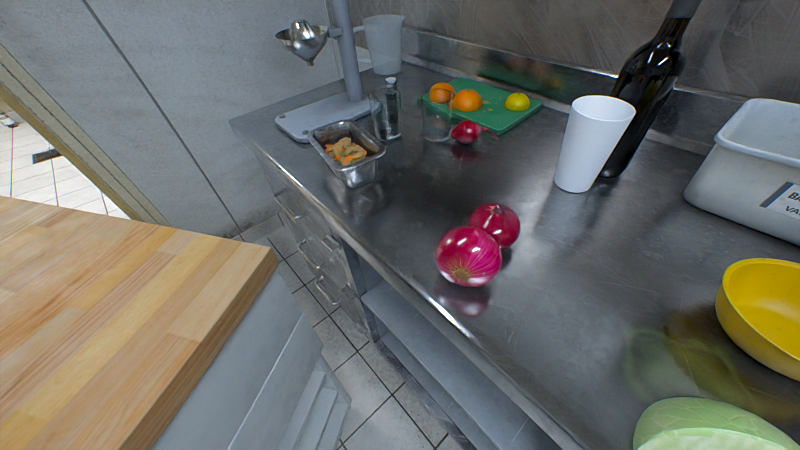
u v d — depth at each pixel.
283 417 0.560
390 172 0.621
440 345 0.752
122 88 1.044
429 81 0.940
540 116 0.748
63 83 0.959
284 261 1.599
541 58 0.749
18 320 0.374
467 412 0.648
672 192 0.532
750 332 0.314
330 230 0.707
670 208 0.505
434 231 0.501
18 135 2.784
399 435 1.036
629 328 0.370
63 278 0.415
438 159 0.643
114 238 0.463
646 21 0.591
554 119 0.734
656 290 0.403
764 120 0.506
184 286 0.393
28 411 0.303
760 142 0.520
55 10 0.886
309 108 0.818
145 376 0.317
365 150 0.611
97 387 0.313
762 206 0.437
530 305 0.399
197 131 1.249
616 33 0.632
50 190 2.170
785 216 0.427
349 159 0.597
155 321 0.360
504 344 0.365
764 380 0.326
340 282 0.952
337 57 1.464
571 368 0.342
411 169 0.624
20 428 0.293
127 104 1.071
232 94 1.266
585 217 0.503
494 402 0.657
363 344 1.265
